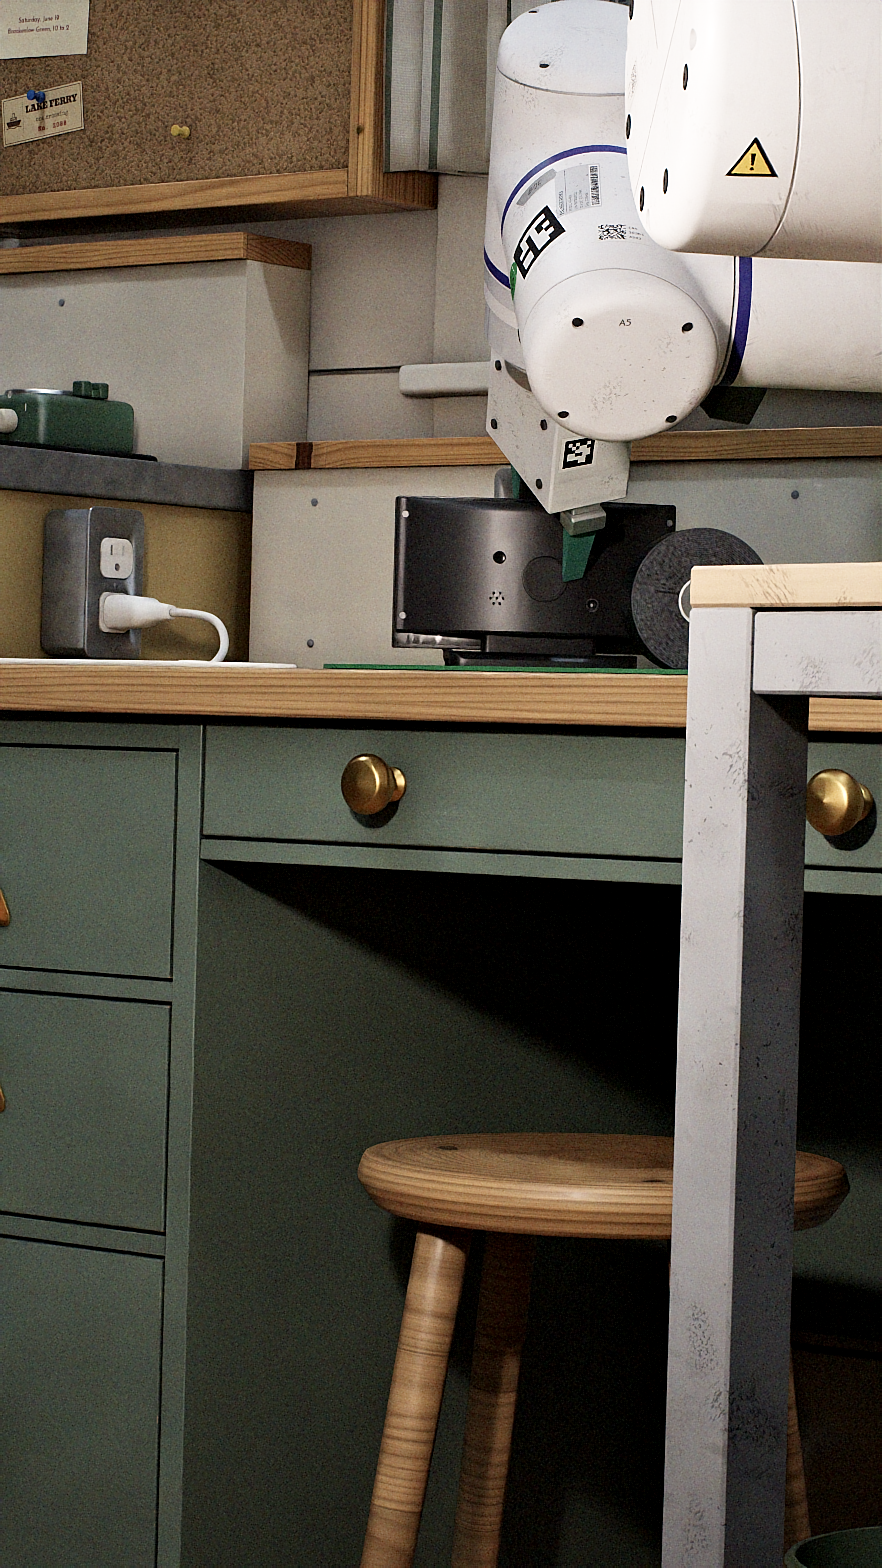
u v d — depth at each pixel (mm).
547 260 2050
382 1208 2297
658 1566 2740
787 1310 1531
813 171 1442
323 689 2239
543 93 2109
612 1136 2456
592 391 2041
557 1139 2431
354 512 2944
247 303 3010
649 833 2135
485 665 2330
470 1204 2215
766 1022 1519
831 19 1419
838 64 1422
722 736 1518
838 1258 2725
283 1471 2407
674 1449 1533
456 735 2213
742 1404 1517
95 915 2374
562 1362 2640
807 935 2741
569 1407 2648
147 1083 2349
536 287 2046
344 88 2952
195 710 2296
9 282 3155
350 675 2227
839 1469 2781
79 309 3110
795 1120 1531
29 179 3143
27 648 2840
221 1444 2359
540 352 2026
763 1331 1523
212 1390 2351
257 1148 2378
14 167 3153
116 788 2365
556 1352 2634
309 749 2276
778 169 1440
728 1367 1512
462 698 2180
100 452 2909
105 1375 2367
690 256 2052
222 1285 2355
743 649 1510
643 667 2788
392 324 3025
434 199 2992
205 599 2995
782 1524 1533
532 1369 2612
